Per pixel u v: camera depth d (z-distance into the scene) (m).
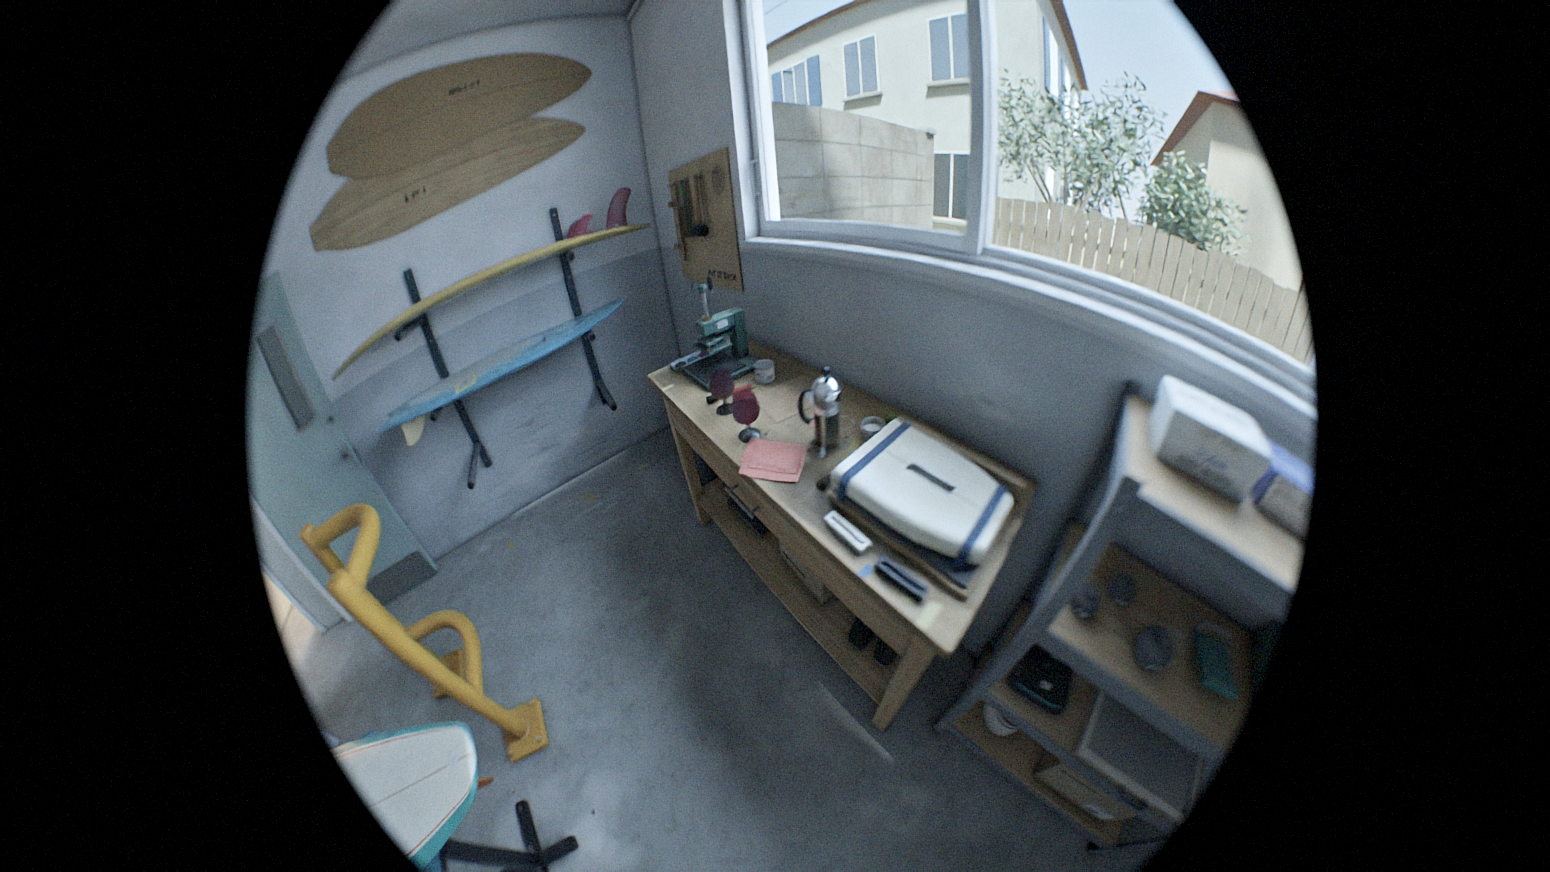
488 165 1.309
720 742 1.066
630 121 1.765
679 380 1.435
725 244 1.567
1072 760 0.502
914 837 0.718
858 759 0.978
